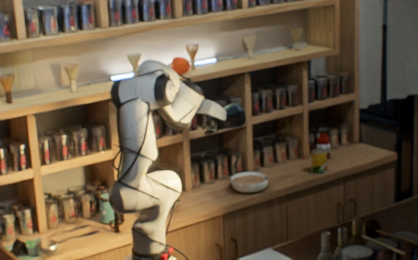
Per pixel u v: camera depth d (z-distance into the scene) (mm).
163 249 2644
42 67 3232
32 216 3198
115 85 2623
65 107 3392
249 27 3808
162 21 3322
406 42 4406
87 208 3327
